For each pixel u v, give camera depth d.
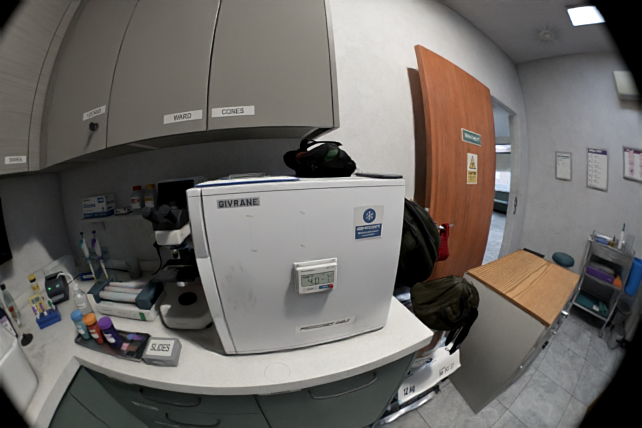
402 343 0.421
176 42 0.370
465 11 0.843
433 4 0.858
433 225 0.705
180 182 0.558
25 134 0.180
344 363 0.386
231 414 0.360
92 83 0.313
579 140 0.660
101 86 0.329
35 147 0.247
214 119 0.450
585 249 0.652
